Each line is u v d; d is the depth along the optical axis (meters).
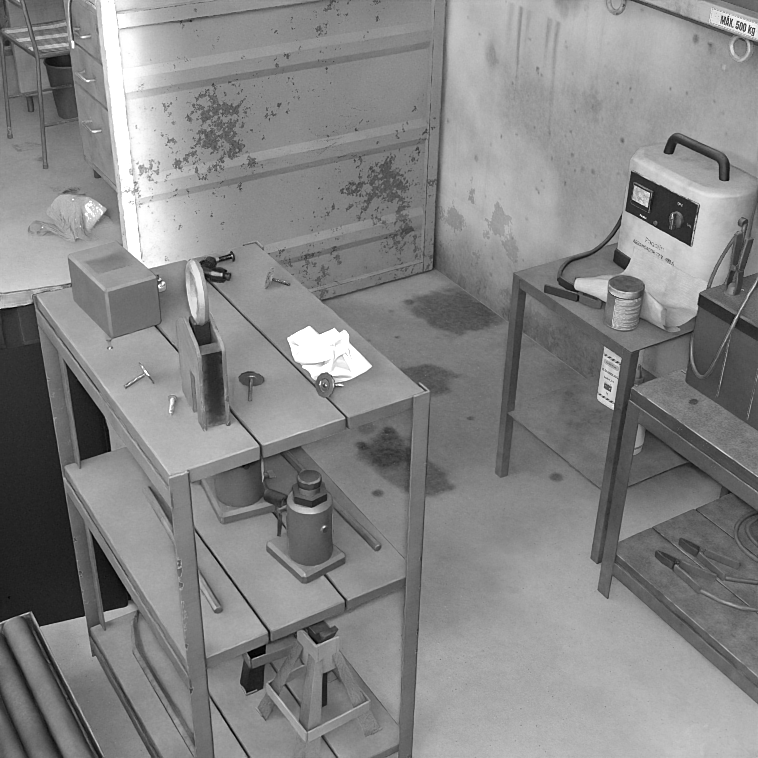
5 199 4.307
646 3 2.719
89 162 4.405
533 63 3.173
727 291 2.222
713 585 2.454
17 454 2.250
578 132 3.092
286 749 2.131
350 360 1.776
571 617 2.550
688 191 2.437
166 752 2.118
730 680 2.406
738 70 2.572
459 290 3.792
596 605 2.583
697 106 2.705
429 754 2.233
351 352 1.775
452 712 2.320
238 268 2.052
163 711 2.198
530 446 3.079
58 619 2.500
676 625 2.409
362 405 1.702
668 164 2.517
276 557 1.935
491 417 3.188
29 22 4.250
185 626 1.697
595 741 2.267
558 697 2.358
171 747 2.128
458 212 3.697
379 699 2.344
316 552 1.886
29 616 2.254
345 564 1.943
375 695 2.353
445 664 2.427
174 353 1.807
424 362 3.418
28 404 2.201
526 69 3.206
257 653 2.224
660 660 2.449
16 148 4.720
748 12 2.439
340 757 2.120
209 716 1.821
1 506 2.299
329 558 1.915
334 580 1.910
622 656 2.456
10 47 5.703
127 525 2.012
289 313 1.923
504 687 2.378
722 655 2.358
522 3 3.144
